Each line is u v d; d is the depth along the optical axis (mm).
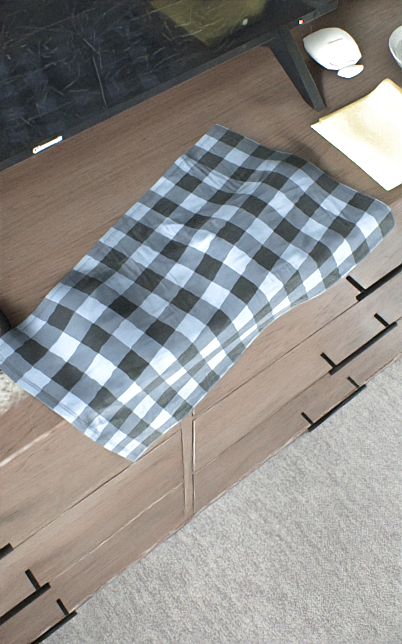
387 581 1389
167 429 818
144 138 876
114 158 855
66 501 811
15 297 735
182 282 747
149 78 797
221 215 781
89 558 1045
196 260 758
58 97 729
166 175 834
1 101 684
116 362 683
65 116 754
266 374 971
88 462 769
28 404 664
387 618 1349
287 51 891
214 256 753
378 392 1632
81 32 688
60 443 686
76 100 748
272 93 930
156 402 755
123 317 709
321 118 892
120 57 746
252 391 985
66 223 794
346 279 901
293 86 939
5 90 678
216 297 734
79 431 695
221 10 795
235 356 822
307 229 789
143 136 879
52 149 863
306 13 901
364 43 997
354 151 859
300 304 858
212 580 1387
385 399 1621
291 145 873
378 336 1099
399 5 1053
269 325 839
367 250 823
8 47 646
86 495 844
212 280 745
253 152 862
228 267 747
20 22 635
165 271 755
